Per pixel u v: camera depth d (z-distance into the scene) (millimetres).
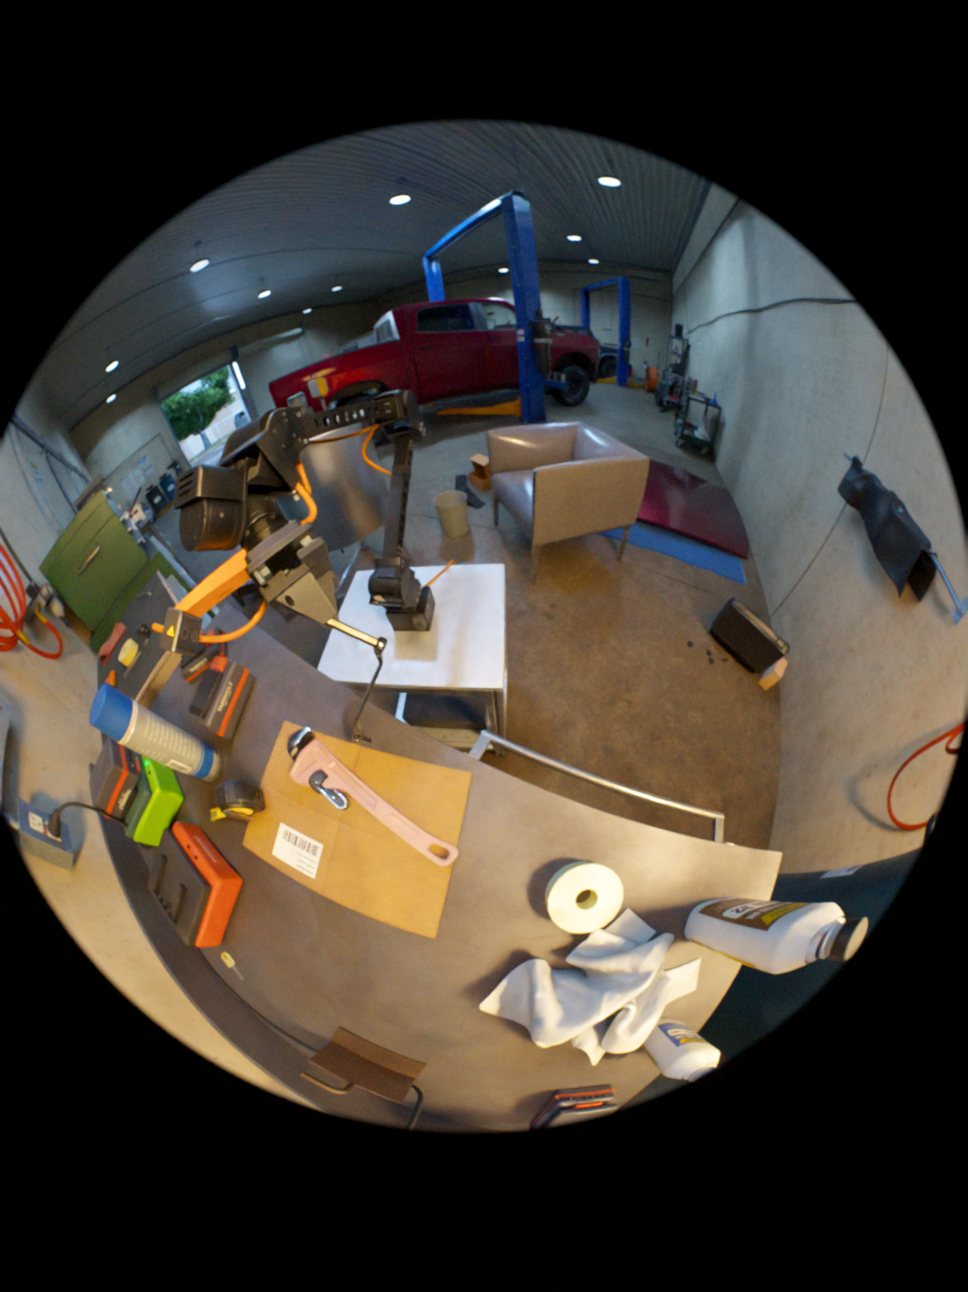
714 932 113
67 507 777
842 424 412
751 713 1038
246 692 412
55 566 316
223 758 351
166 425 4867
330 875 250
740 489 1986
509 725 1238
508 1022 121
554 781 1067
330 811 301
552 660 1403
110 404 2412
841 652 606
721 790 877
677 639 1368
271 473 217
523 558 1861
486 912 223
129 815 195
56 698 220
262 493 240
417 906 229
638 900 201
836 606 679
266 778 328
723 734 1023
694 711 1125
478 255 4906
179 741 271
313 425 284
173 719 399
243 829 282
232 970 125
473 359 3208
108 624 622
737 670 1191
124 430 3454
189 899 149
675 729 1097
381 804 290
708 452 3015
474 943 200
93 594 535
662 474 2257
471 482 2547
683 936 152
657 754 1051
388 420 502
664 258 2714
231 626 534
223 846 261
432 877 250
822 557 807
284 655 465
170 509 5754
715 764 954
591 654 1393
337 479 1138
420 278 6942
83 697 359
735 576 1574
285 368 7754
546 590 1676
